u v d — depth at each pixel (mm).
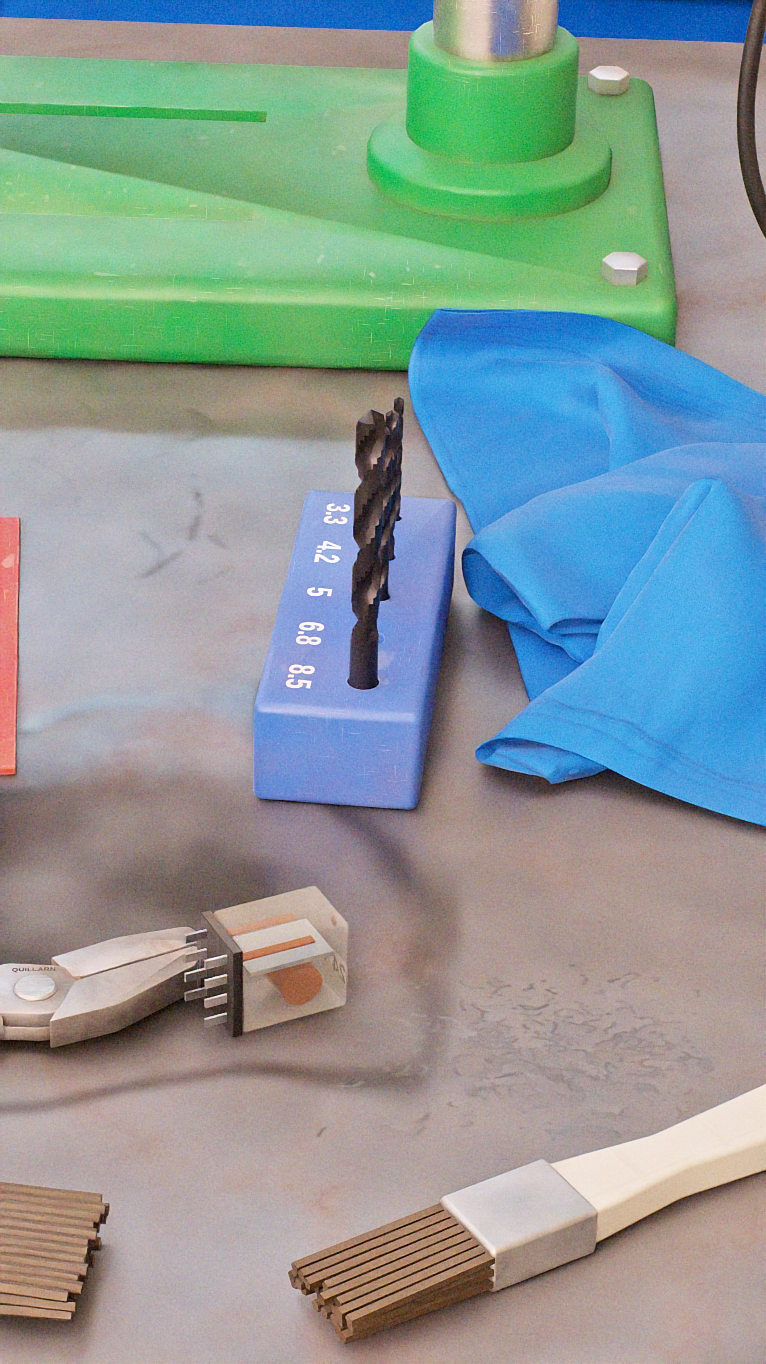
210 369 1317
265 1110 935
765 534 1131
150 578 1180
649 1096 945
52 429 1271
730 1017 976
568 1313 869
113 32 1615
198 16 1696
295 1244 889
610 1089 947
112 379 1308
